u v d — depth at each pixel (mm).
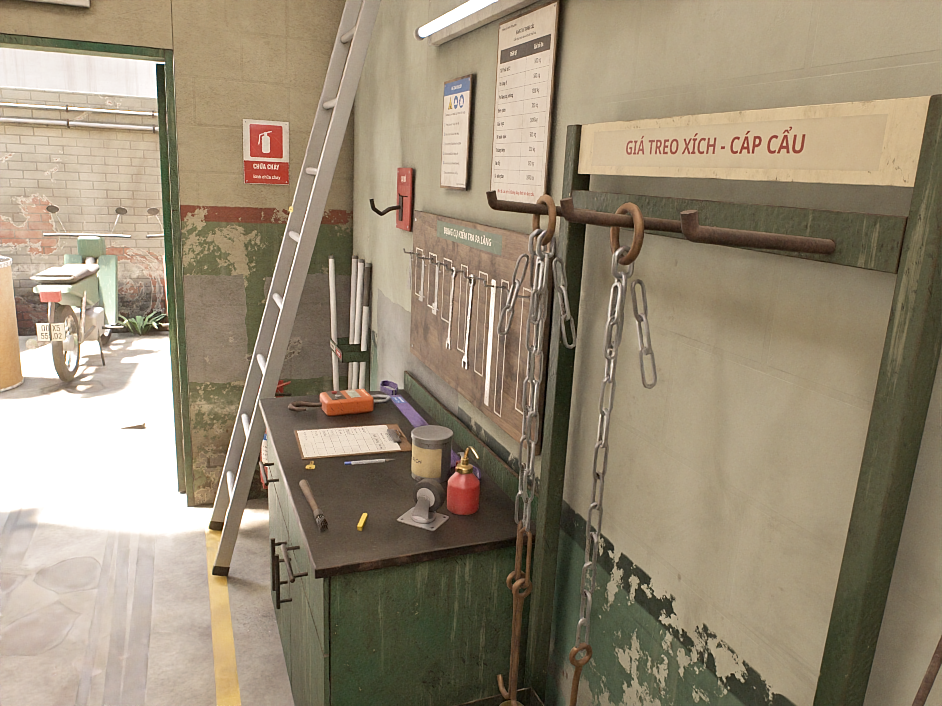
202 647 2455
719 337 1091
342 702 1549
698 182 1119
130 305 6784
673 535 1219
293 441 2078
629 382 1322
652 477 1268
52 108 6144
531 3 1596
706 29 1085
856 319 864
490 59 1840
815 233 830
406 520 1637
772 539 1007
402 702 1610
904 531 816
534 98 1589
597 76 1374
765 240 764
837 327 890
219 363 3346
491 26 1825
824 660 844
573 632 1564
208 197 3154
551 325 1596
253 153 3178
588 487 1477
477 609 1627
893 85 803
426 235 2303
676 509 1208
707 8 1080
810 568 946
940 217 690
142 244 6697
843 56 862
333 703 1541
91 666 2329
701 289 1125
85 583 2784
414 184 2490
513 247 1697
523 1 1582
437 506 1613
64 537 3111
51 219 6361
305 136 3247
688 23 1122
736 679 1087
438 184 2257
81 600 2675
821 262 908
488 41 1846
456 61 2064
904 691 822
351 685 1547
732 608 1089
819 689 852
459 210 2095
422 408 2430
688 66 1128
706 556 1141
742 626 1071
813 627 945
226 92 3079
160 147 3177
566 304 1236
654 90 1212
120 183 6503
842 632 818
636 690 1343
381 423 2265
